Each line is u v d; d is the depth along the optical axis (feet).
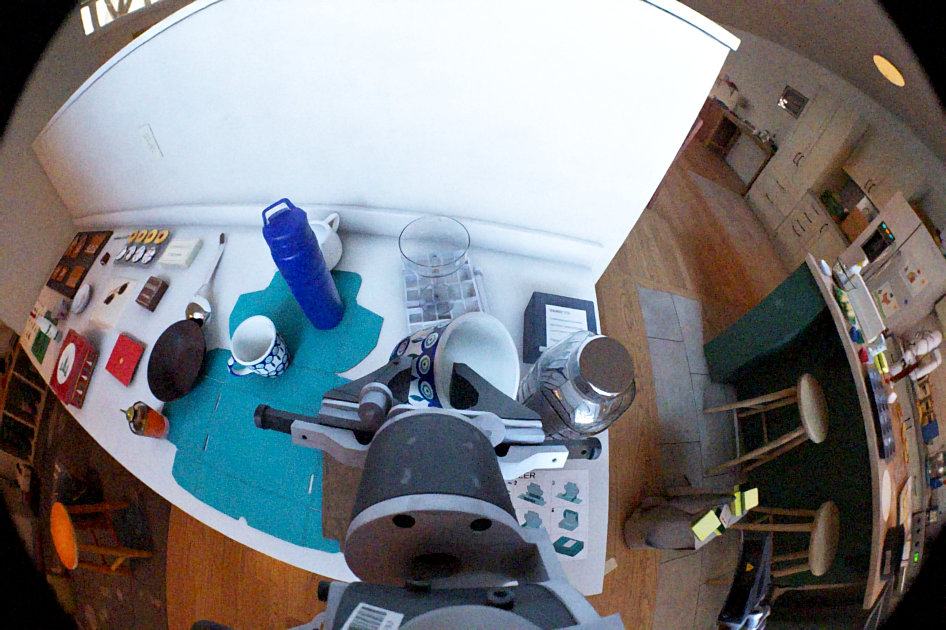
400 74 1.239
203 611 1.650
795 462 2.791
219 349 1.537
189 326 1.451
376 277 1.991
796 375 3.256
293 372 1.564
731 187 10.352
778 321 3.297
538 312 1.706
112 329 1.371
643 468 3.837
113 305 1.473
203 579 1.975
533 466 0.448
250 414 1.385
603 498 1.420
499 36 1.045
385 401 0.434
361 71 1.208
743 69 9.233
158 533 2.053
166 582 1.637
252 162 1.667
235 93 1.177
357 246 2.113
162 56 0.728
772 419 3.595
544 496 1.409
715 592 2.605
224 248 1.965
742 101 9.835
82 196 1.448
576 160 1.615
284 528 1.110
